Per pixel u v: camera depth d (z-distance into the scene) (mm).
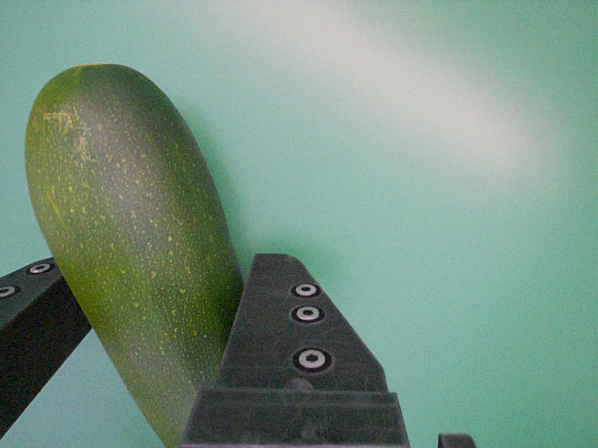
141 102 120
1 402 110
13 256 168
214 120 165
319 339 103
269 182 168
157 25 161
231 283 137
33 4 159
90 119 113
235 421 71
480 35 164
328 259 171
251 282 129
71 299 142
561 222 172
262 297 121
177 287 124
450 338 176
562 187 170
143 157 117
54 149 113
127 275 118
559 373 178
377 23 163
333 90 165
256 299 120
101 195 113
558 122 168
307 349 99
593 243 173
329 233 170
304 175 168
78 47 161
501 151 168
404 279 173
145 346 125
